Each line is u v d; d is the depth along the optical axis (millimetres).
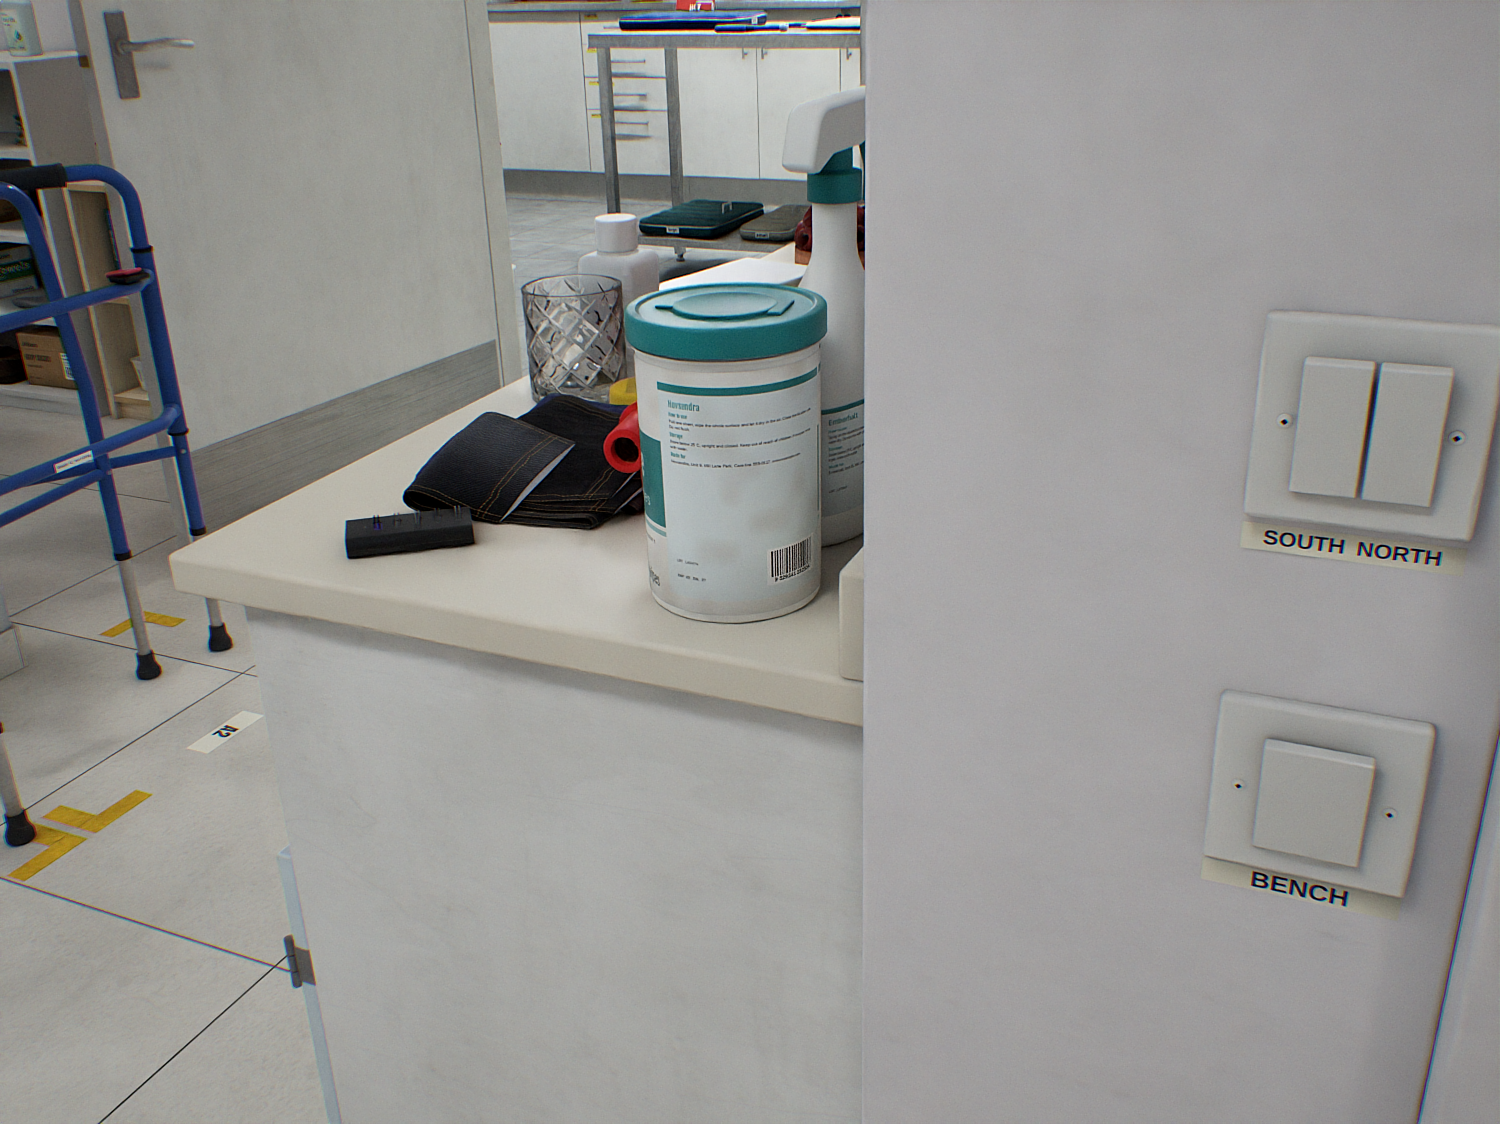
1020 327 607
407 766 930
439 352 3483
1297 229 547
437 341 3470
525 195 7108
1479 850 599
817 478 809
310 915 1033
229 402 2961
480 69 3509
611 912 903
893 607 686
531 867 918
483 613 833
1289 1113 701
